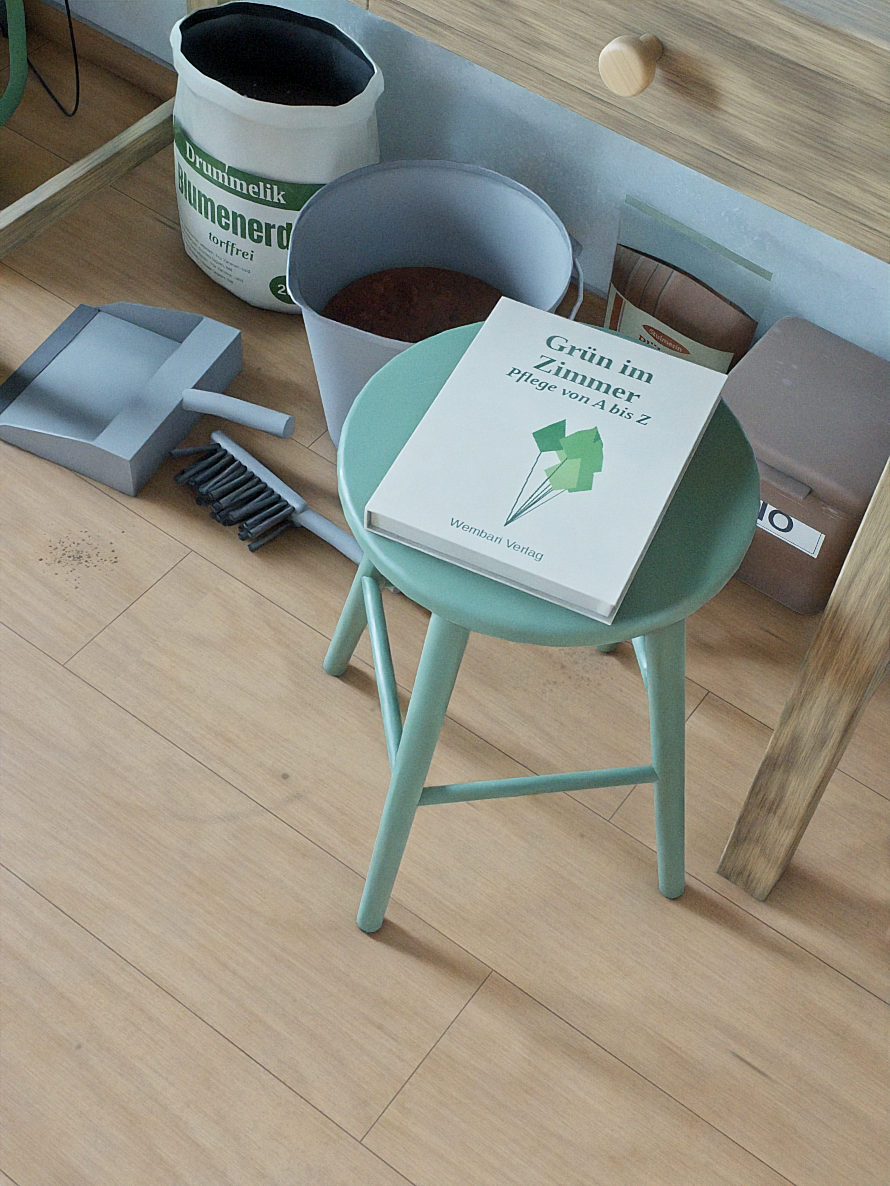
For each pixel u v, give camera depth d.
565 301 1.947
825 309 1.733
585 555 1.116
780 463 1.558
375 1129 1.336
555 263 1.689
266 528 1.688
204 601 1.661
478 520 1.130
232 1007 1.393
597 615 1.112
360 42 1.904
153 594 1.662
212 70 1.869
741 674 1.649
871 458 1.558
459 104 1.869
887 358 1.724
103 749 1.544
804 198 0.978
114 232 2.005
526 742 1.580
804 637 1.683
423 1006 1.405
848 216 0.962
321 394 1.740
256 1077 1.357
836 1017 1.424
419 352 1.265
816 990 1.439
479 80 1.828
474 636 1.656
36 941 1.419
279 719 1.578
